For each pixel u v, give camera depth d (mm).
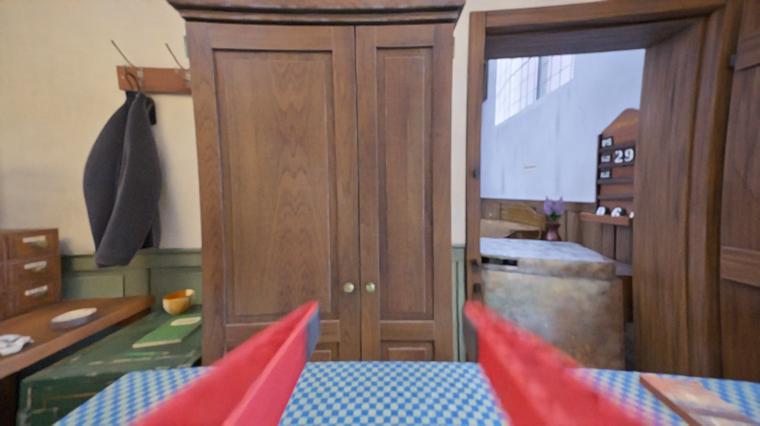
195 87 809
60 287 1308
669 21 1348
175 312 1215
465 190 1337
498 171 4025
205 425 58
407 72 807
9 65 1322
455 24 855
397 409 598
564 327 1428
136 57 1316
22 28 1315
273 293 840
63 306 1255
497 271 1522
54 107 1329
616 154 2027
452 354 843
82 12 1309
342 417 581
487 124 4441
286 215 828
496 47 1471
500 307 1523
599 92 2236
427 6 775
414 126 814
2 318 1149
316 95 811
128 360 928
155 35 1311
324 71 810
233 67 809
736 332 1245
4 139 1337
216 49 812
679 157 1407
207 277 835
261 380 66
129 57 1317
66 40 1315
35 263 1225
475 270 1338
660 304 1525
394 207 826
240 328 842
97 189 1133
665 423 597
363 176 818
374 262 831
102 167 1148
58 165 1341
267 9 784
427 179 827
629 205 1947
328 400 626
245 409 58
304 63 807
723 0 1285
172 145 1334
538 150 3023
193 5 782
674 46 1462
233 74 810
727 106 1304
